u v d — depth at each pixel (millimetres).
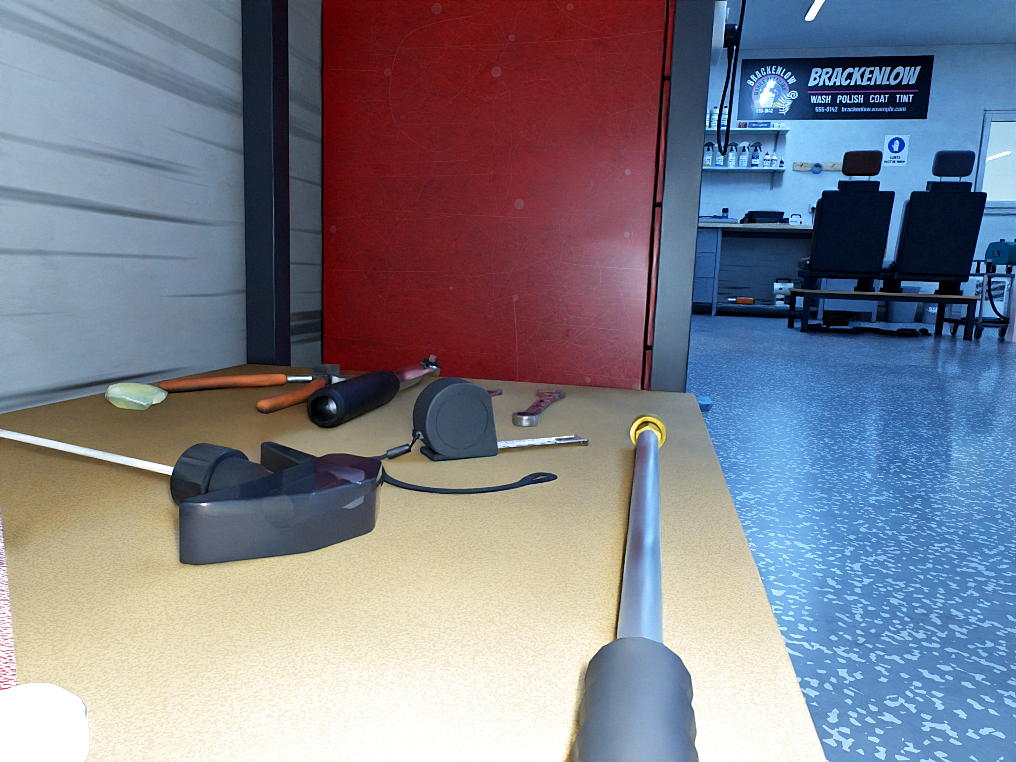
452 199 927
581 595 277
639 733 151
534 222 910
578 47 870
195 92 797
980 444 1529
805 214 7364
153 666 217
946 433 1634
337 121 944
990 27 6427
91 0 646
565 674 221
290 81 996
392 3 909
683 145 758
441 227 935
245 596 265
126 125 698
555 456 490
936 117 7006
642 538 282
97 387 683
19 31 576
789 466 1282
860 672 603
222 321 875
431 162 926
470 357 951
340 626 246
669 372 793
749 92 7312
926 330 5293
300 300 1065
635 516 312
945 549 899
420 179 932
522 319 930
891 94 7055
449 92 909
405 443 510
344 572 290
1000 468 1326
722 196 7502
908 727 530
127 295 714
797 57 7181
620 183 882
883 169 7162
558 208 902
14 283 587
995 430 1692
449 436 466
